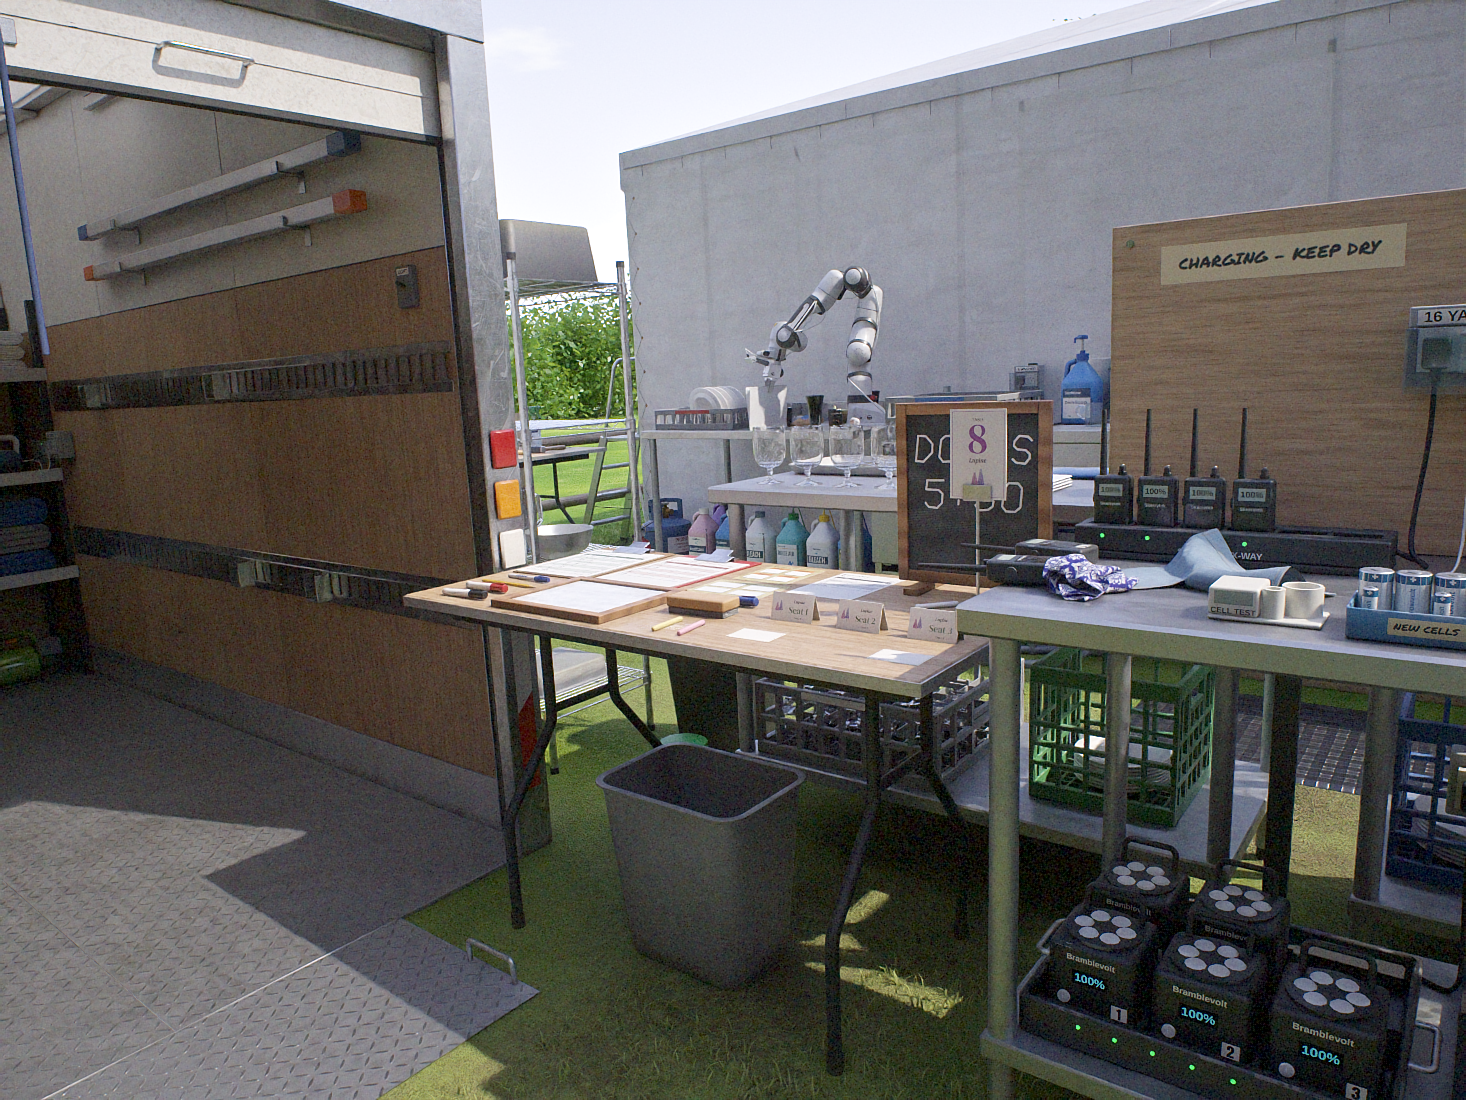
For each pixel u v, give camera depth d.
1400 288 1.407
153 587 3.756
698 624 1.715
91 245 3.592
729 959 1.878
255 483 3.111
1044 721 2.143
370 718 2.925
